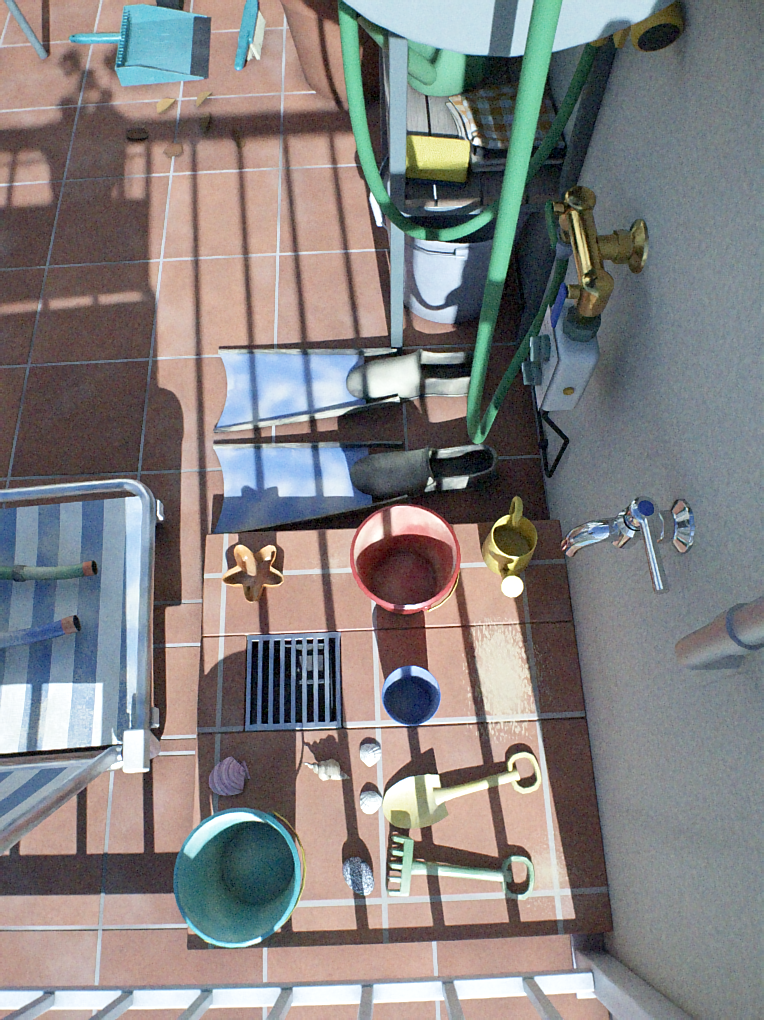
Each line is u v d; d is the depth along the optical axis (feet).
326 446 4.253
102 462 4.301
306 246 4.898
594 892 3.210
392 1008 3.230
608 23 1.487
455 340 4.592
